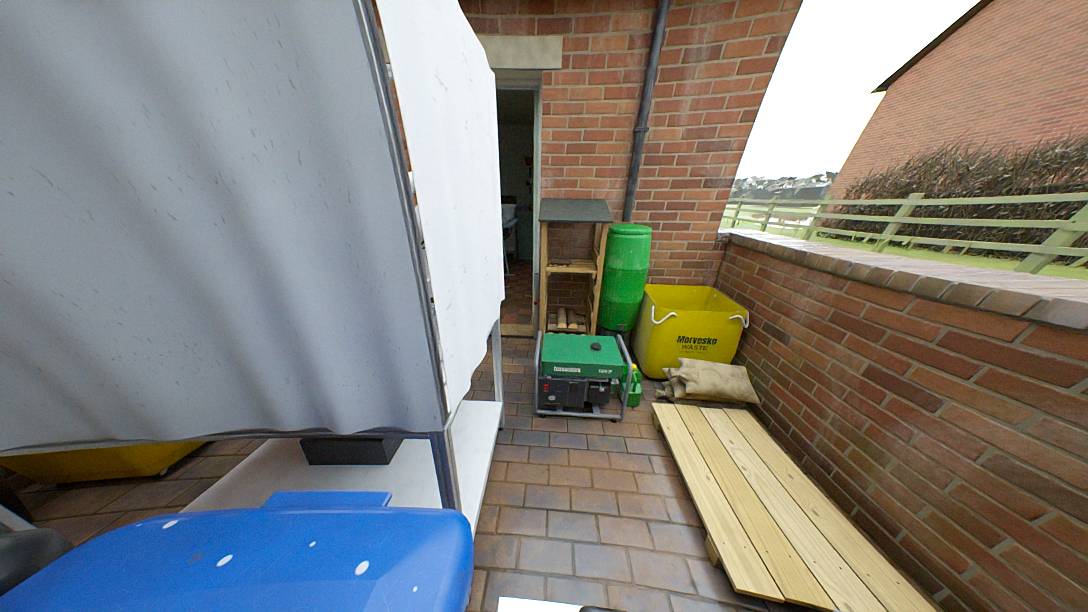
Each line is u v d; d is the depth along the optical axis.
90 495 1.506
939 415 1.136
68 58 0.401
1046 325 0.975
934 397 1.143
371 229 0.458
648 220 2.224
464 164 0.678
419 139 0.475
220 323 0.550
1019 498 1.019
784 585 1.085
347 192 0.439
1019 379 1.004
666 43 1.803
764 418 1.836
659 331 1.992
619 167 2.081
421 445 1.362
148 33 0.381
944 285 1.120
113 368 0.582
